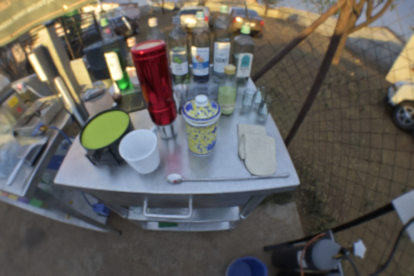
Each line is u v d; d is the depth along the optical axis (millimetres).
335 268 414
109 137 344
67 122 531
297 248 619
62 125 504
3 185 297
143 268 806
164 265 833
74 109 536
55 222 927
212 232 996
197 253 896
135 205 421
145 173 330
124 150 310
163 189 324
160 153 390
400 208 229
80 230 927
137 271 788
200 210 683
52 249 769
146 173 332
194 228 881
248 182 333
